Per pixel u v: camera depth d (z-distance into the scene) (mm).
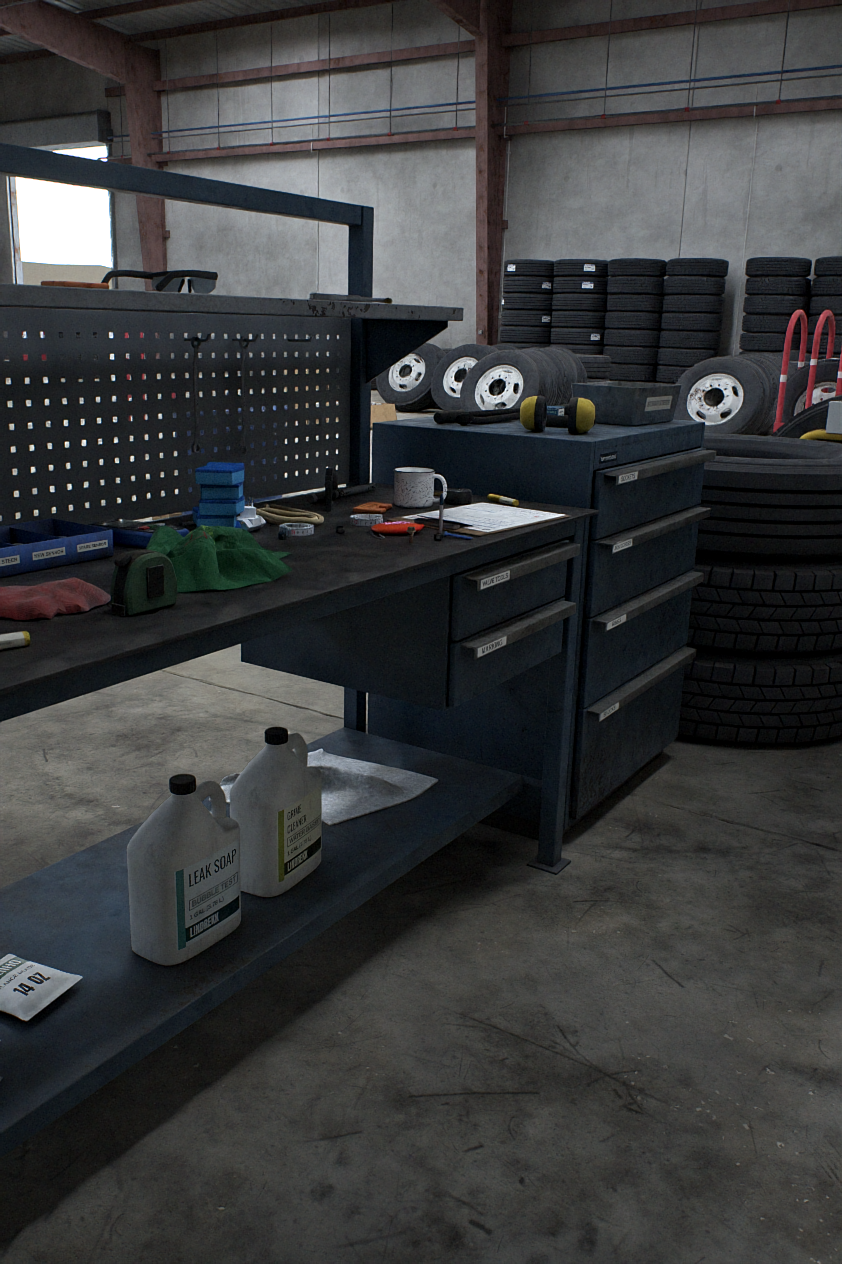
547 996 2104
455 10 18761
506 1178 1652
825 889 2538
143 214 25216
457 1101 1812
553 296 19813
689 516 2909
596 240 20129
